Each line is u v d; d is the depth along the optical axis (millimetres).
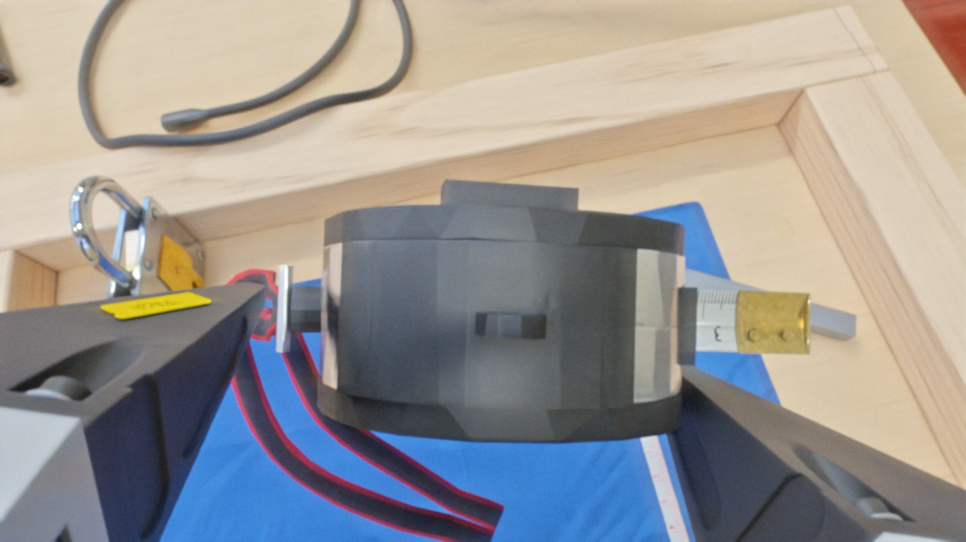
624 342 85
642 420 90
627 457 239
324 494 137
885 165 253
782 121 294
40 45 349
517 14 338
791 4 330
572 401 83
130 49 344
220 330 93
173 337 82
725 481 96
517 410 84
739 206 283
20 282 262
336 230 99
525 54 326
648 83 277
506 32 333
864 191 249
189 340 82
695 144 298
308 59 334
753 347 147
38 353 69
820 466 87
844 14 287
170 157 276
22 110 331
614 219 88
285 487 242
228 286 113
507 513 233
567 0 340
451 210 85
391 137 273
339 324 91
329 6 349
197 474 246
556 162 289
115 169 275
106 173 274
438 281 82
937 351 226
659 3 335
